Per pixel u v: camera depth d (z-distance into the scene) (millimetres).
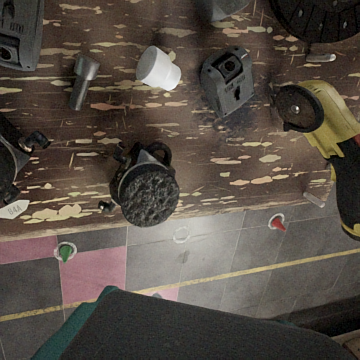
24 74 255
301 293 2117
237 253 1707
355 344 2417
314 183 424
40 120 277
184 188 362
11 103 263
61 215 331
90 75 243
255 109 337
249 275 1840
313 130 280
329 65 338
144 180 259
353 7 297
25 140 258
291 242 1802
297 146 382
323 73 340
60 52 255
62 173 308
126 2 251
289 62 322
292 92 288
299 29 290
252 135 353
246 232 1643
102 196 334
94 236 1361
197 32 279
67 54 257
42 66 256
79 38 254
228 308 1945
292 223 1720
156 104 301
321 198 444
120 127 302
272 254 1805
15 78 254
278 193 412
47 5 237
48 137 286
